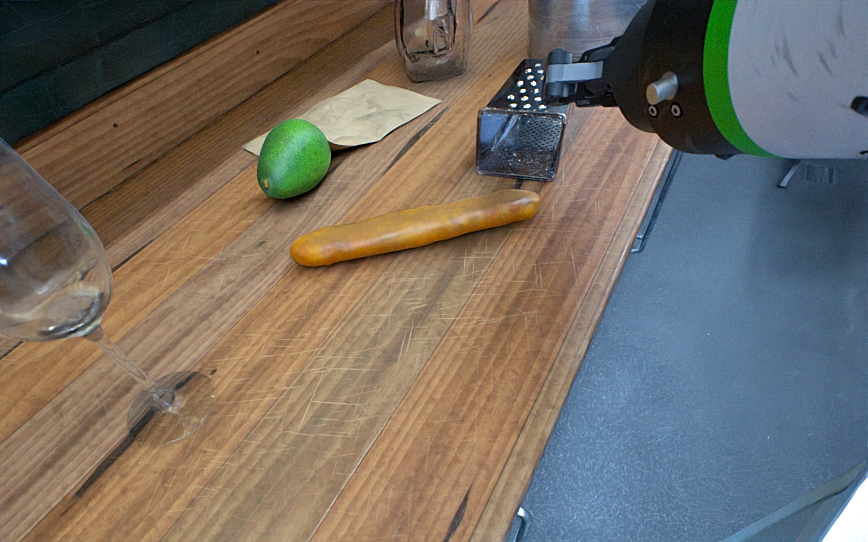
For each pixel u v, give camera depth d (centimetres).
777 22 15.0
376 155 53.1
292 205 48.7
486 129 46.6
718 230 174.9
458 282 39.0
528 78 48.2
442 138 53.9
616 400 135.7
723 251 167.9
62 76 47.5
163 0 53.2
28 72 45.0
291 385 34.3
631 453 125.4
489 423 30.6
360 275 40.9
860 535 30.9
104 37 49.5
